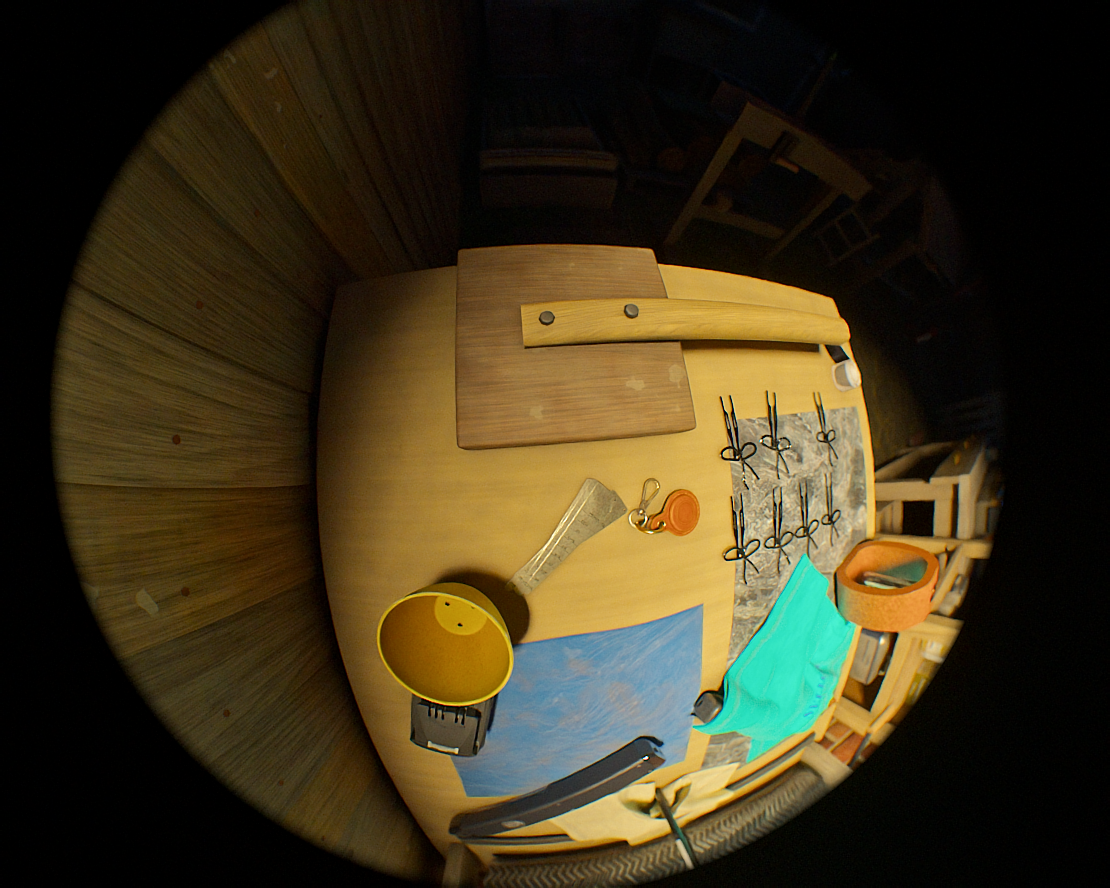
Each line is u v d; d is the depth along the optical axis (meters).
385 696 0.192
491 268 0.239
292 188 0.177
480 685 0.156
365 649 0.203
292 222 0.195
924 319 1.458
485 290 0.235
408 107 0.405
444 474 0.240
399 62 0.293
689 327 0.209
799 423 0.260
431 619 0.206
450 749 0.145
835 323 0.206
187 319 0.100
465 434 0.211
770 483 0.246
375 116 0.283
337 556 0.221
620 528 0.236
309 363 0.249
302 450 0.232
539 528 0.234
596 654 0.211
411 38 0.291
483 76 1.742
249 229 0.138
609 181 1.104
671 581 0.227
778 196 1.507
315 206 0.217
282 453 0.202
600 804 0.155
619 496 0.241
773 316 0.206
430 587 0.170
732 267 1.255
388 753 0.171
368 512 0.231
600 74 1.755
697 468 0.248
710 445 0.252
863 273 1.088
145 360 0.071
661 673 0.206
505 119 1.201
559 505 0.238
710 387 0.264
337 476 0.235
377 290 0.272
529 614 0.219
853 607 0.168
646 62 1.775
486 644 0.194
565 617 0.219
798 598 0.216
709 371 0.267
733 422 0.255
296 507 0.216
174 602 0.065
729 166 1.073
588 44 1.384
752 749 0.164
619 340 0.222
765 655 0.202
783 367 0.274
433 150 0.638
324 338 0.280
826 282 1.319
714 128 0.958
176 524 0.087
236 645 0.100
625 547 0.233
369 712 0.185
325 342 0.281
